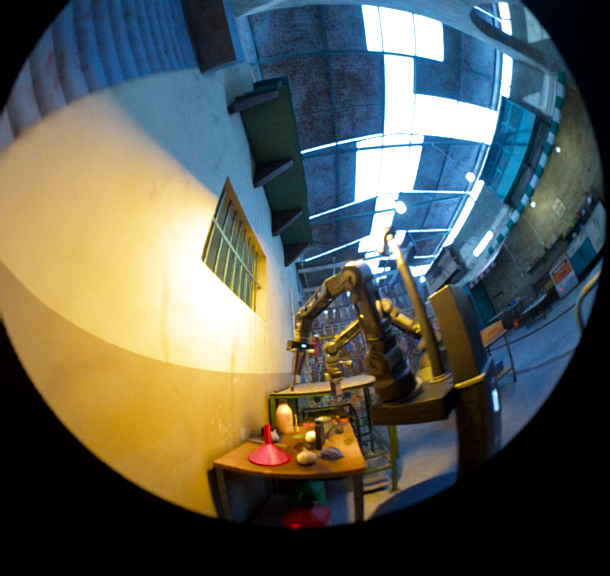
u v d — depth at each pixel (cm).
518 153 214.3
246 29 206.6
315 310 70.1
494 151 296.8
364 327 50.3
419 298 59.8
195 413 31.6
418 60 275.2
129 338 25.6
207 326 59.0
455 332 36.3
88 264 21.2
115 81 25.2
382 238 85.1
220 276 242.6
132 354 24.3
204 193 78.7
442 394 23.2
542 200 173.2
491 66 193.8
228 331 72.9
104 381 13.3
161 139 50.2
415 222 633.2
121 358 20.8
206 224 76.7
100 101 23.0
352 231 641.2
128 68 28.4
